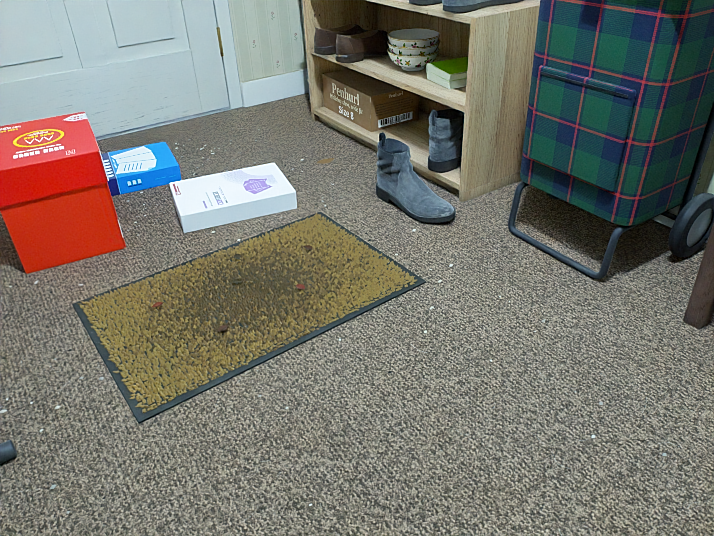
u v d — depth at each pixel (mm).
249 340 1120
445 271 1298
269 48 2238
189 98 2158
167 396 1009
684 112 1079
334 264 1324
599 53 1083
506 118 1511
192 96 2161
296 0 2212
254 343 1110
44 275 1346
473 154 1503
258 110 2243
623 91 1055
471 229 1444
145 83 2050
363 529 795
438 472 866
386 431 933
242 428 949
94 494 857
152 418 974
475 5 1365
